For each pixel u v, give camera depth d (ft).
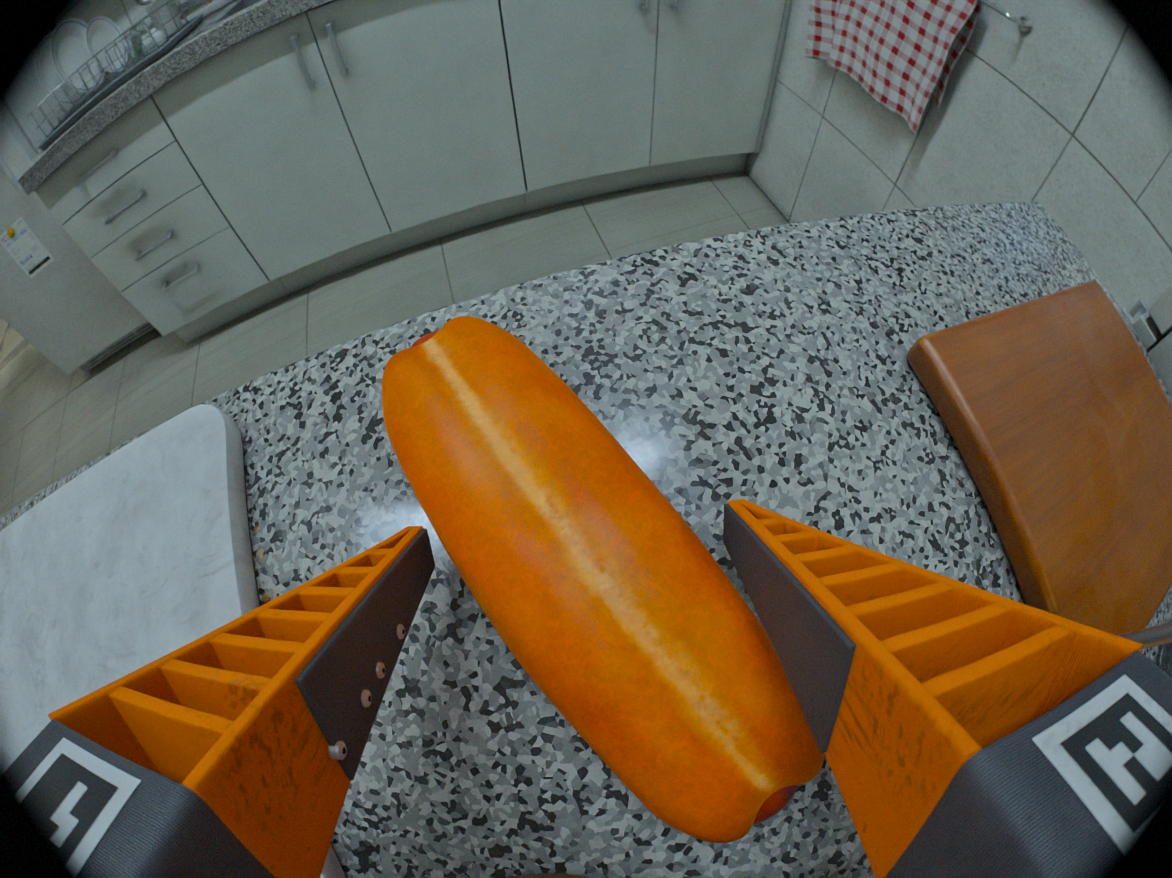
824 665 0.189
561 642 0.285
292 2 1.907
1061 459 0.377
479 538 0.317
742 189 4.828
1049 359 0.432
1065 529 0.345
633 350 0.494
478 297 0.532
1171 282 1.123
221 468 0.412
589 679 0.276
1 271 2.221
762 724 0.260
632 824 0.312
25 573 0.349
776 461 0.440
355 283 4.402
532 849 0.303
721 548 0.408
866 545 0.402
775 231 0.568
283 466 0.451
